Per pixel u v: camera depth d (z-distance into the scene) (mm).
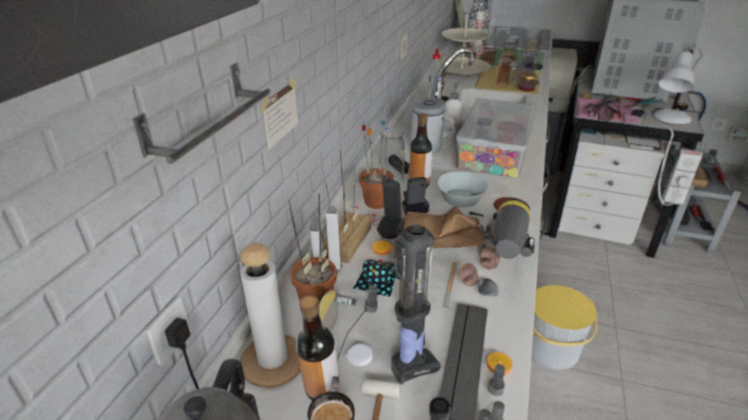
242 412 630
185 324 825
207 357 970
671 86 2335
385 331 1098
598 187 2703
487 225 1426
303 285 1087
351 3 1400
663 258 2752
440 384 981
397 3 1843
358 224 1372
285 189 1184
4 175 526
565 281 2593
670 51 2524
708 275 2631
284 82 1093
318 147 1337
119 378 743
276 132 1092
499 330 1100
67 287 626
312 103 1254
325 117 1351
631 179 2618
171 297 831
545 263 2717
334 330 1101
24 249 562
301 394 962
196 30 784
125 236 708
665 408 1961
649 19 2487
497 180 1661
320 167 1374
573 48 3362
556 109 3203
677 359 2164
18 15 198
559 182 3461
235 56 898
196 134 826
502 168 1658
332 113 1395
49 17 211
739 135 3399
